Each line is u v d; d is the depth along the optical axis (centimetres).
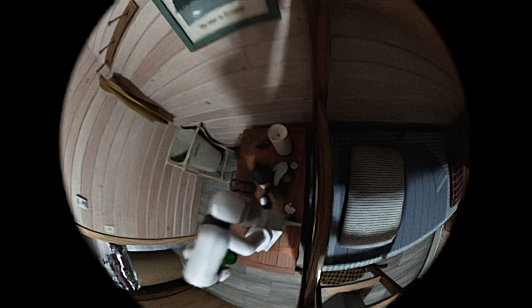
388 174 45.4
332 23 27.2
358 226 42.1
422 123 52.2
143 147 78.0
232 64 51.1
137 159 71.1
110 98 41.1
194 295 57.3
